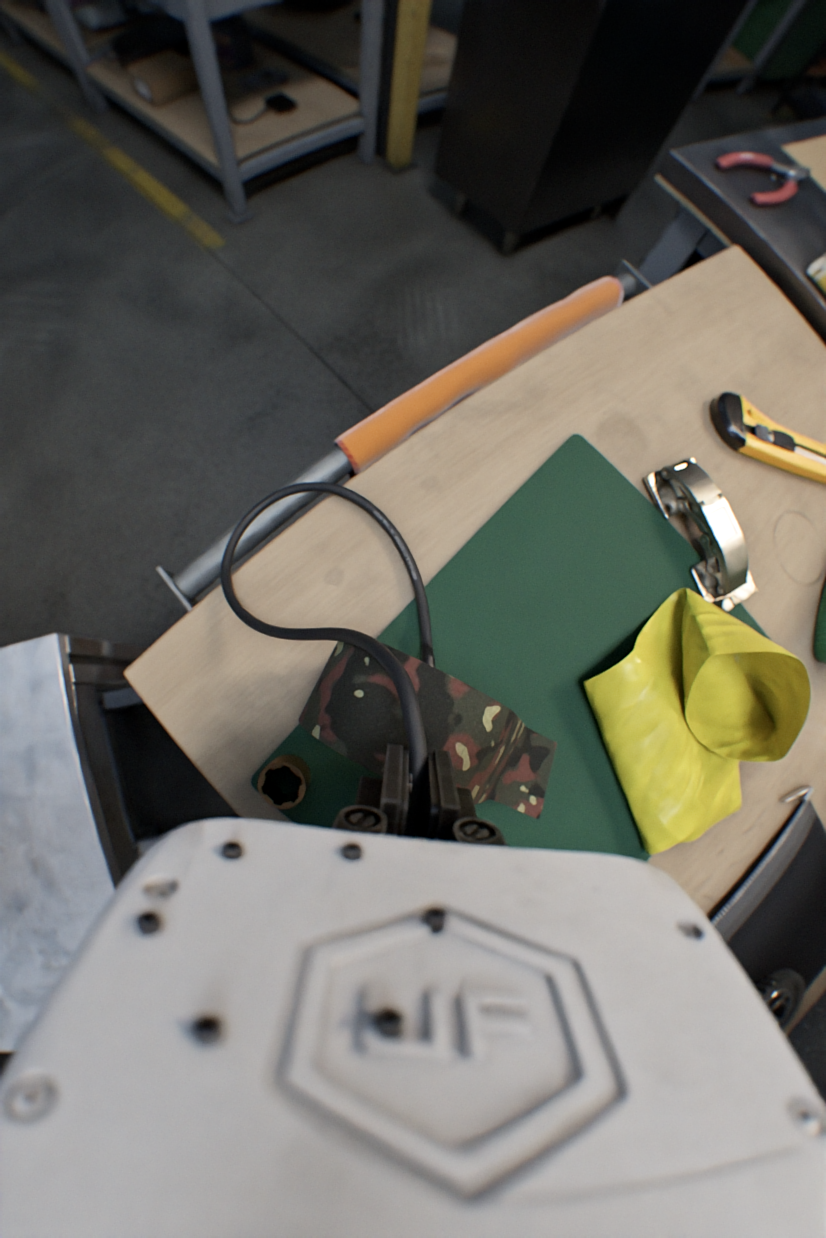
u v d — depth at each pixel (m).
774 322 0.337
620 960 0.060
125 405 1.091
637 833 0.290
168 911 0.057
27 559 1.040
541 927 0.065
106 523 1.075
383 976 0.054
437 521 0.285
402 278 1.209
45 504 1.051
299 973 0.052
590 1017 0.050
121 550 1.078
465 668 0.280
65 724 0.324
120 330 1.093
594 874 0.081
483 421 0.292
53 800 0.319
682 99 0.796
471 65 0.710
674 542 0.303
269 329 1.152
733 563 0.285
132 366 1.096
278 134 0.989
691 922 0.070
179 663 0.262
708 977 0.057
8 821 0.312
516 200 0.990
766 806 0.309
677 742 0.268
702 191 0.330
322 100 1.014
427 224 1.231
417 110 1.100
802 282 0.328
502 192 0.996
